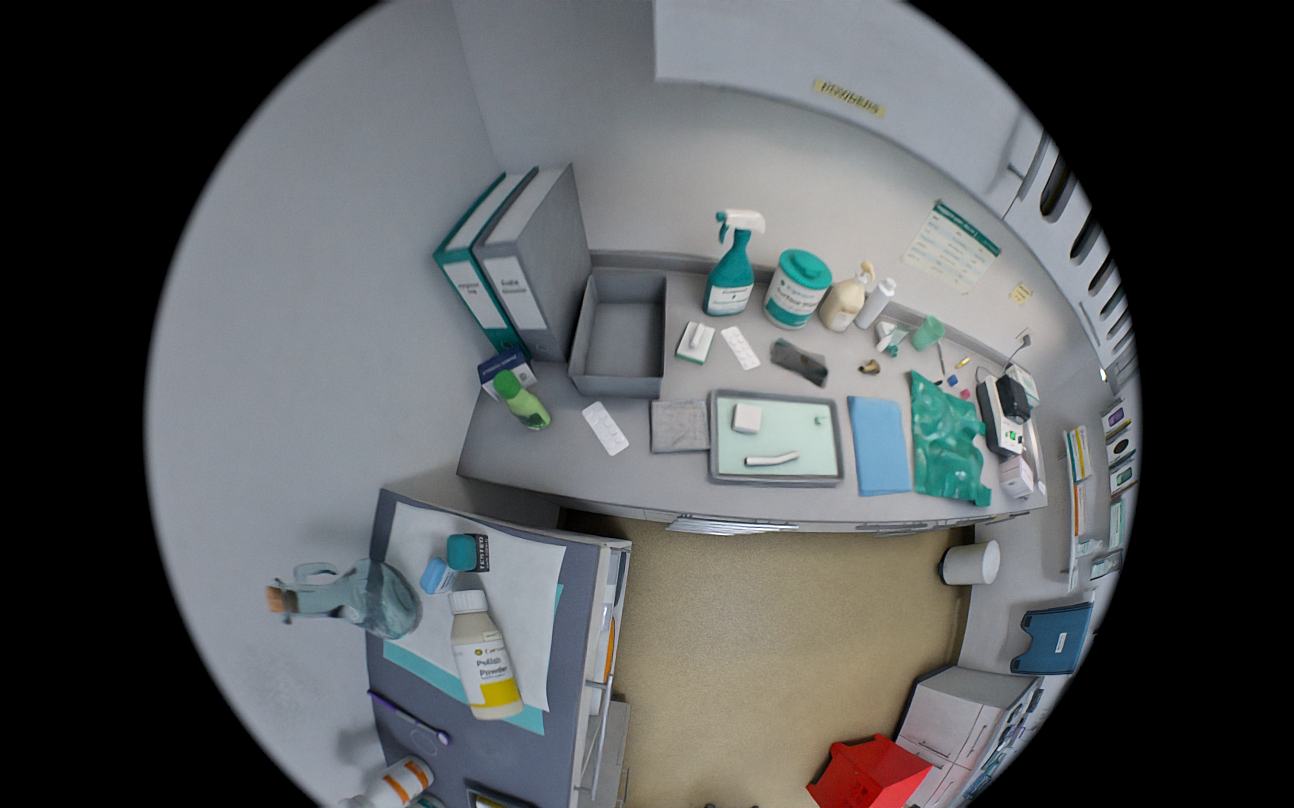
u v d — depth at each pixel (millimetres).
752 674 1097
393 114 169
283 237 119
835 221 505
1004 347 574
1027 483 392
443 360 494
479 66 228
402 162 245
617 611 1170
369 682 237
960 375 625
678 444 565
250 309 107
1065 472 426
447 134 296
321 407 243
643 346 657
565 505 1172
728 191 513
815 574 1257
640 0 130
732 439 576
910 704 816
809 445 566
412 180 283
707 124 376
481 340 610
